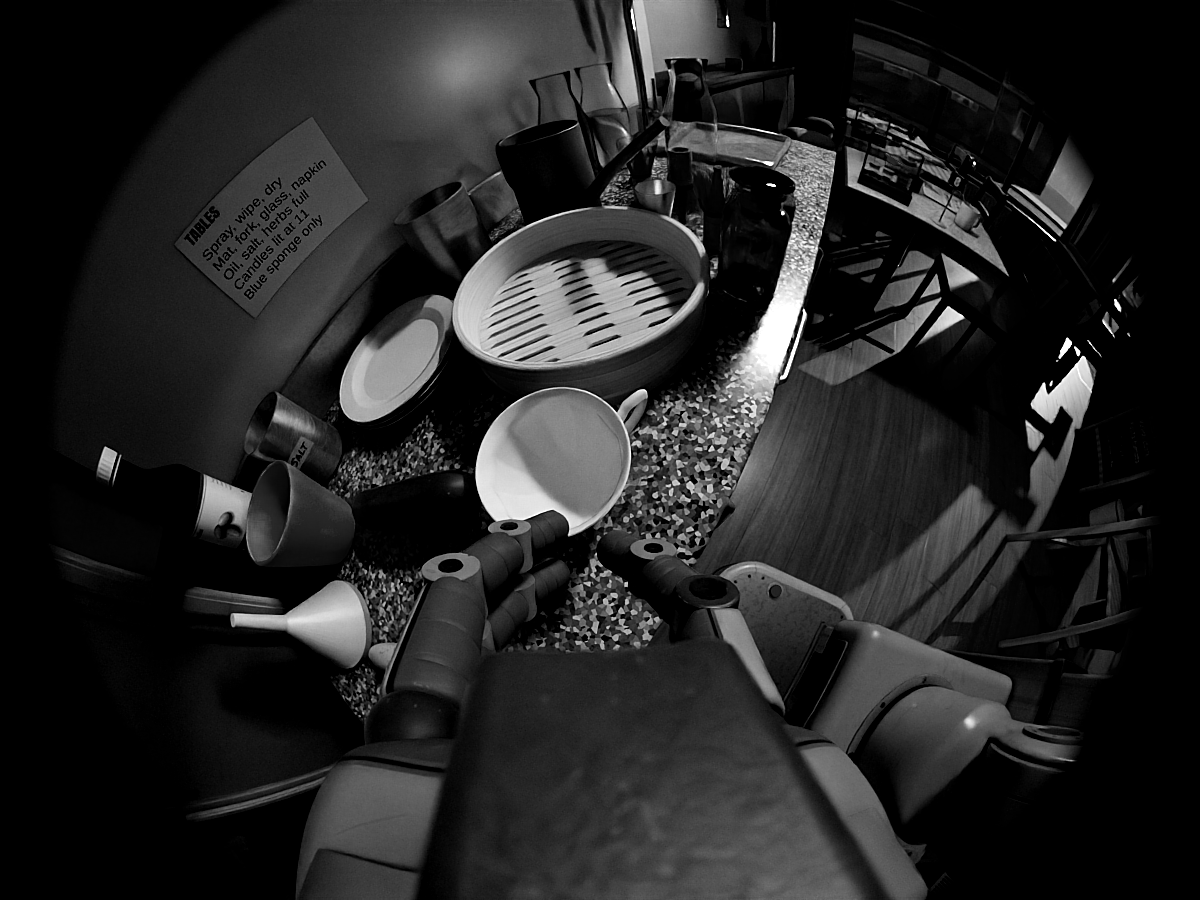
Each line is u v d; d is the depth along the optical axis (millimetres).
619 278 323
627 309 303
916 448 992
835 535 967
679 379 282
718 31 536
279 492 247
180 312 138
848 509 987
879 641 189
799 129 1308
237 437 260
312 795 478
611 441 226
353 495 305
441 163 328
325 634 205
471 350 256
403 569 262
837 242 1511
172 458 174
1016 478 775
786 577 754
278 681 405
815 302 1352
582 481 251
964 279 742
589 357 229
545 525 104
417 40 155
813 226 343
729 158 433
